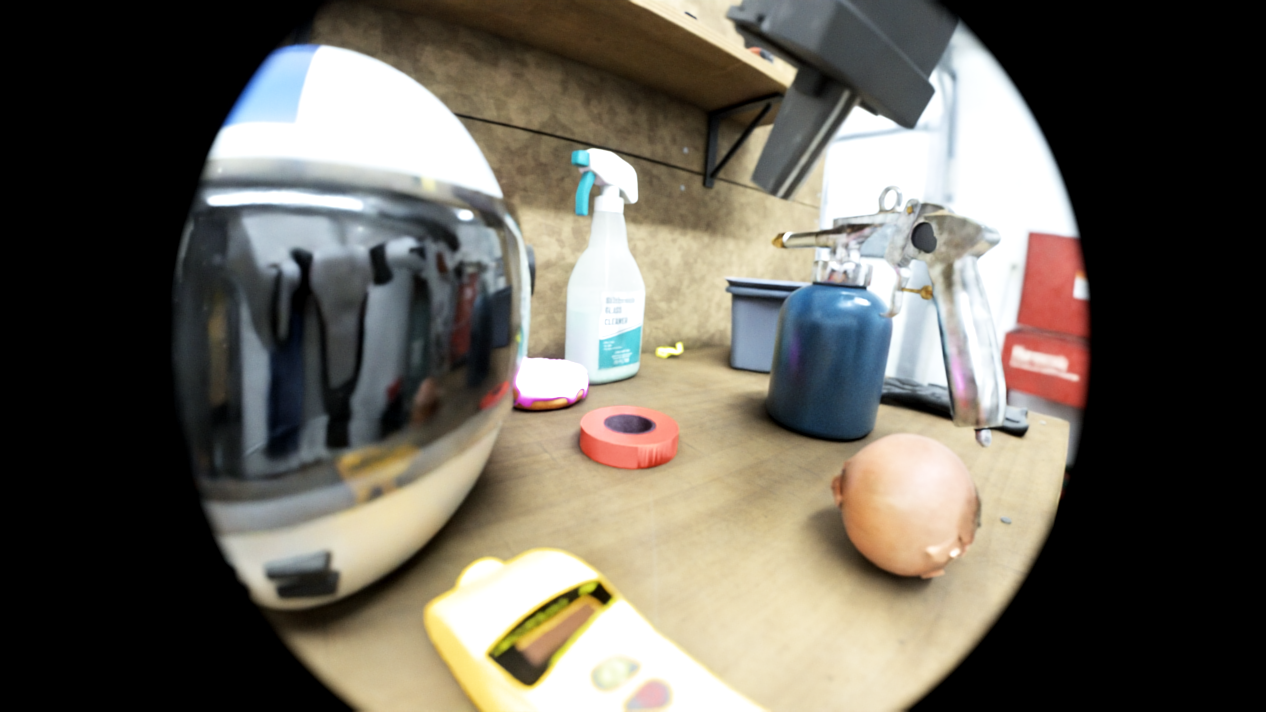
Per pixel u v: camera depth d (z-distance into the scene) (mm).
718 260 773
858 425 365
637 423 356
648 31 443
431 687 125
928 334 2407
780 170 199
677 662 119
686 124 664
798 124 189
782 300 578
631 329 513
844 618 169
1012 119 1866
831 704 126
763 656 150
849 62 150
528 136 515
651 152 634
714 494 273
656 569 200
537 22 432
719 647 155
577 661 115
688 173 687
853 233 364
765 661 148
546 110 522
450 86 447
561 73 522
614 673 112
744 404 464
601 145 580
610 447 300
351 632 141
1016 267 1973
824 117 179
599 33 454
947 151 2171
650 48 483
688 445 347
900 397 479
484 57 461
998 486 287
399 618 154
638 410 369
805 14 137
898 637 155
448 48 435
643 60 517
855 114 2656
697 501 264
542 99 515
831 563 207
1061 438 383
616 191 483
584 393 426
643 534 227
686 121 663
